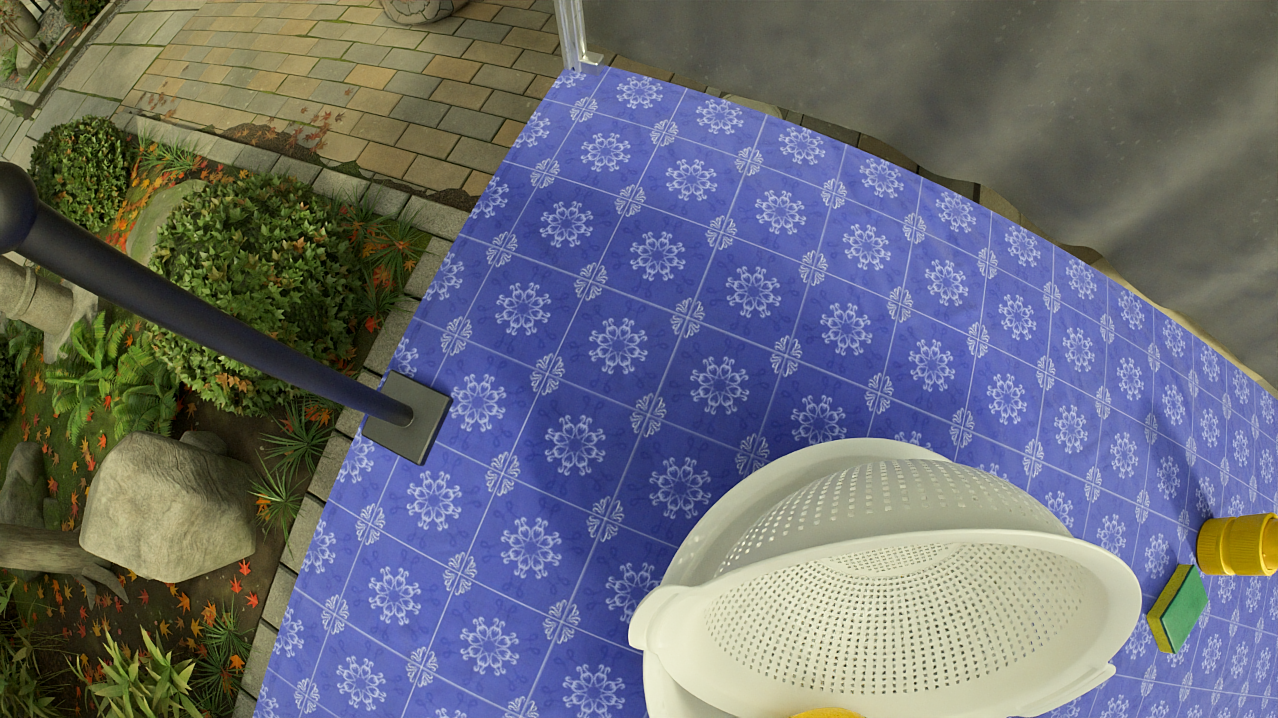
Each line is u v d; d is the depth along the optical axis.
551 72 1.479
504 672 0.344
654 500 0.382
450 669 0.344
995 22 0.297
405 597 0.359
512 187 0.460
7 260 0.862
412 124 1.432
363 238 1.268
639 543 0.373
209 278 0.855
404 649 0.347
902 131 0.451
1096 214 0.387
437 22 1.575
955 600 0.276
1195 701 0.293
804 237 0.444
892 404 0.401
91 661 0.911
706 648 0.261
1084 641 0.179
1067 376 0.405
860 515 0.183
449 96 1.462
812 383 0.406
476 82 1.476
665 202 0.454
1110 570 0.138
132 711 0.713
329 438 1.112
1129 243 0.404
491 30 1.551
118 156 1.291
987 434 0.392
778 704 0.279
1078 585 0.187
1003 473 0.382
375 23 1.594
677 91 0.493
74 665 0.898
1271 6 0.134
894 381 0.406
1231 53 0.183
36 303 0.979
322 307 1.038
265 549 1.053
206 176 1.379
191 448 0.917
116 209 1.347
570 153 0.471
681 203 0.454
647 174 0.463
